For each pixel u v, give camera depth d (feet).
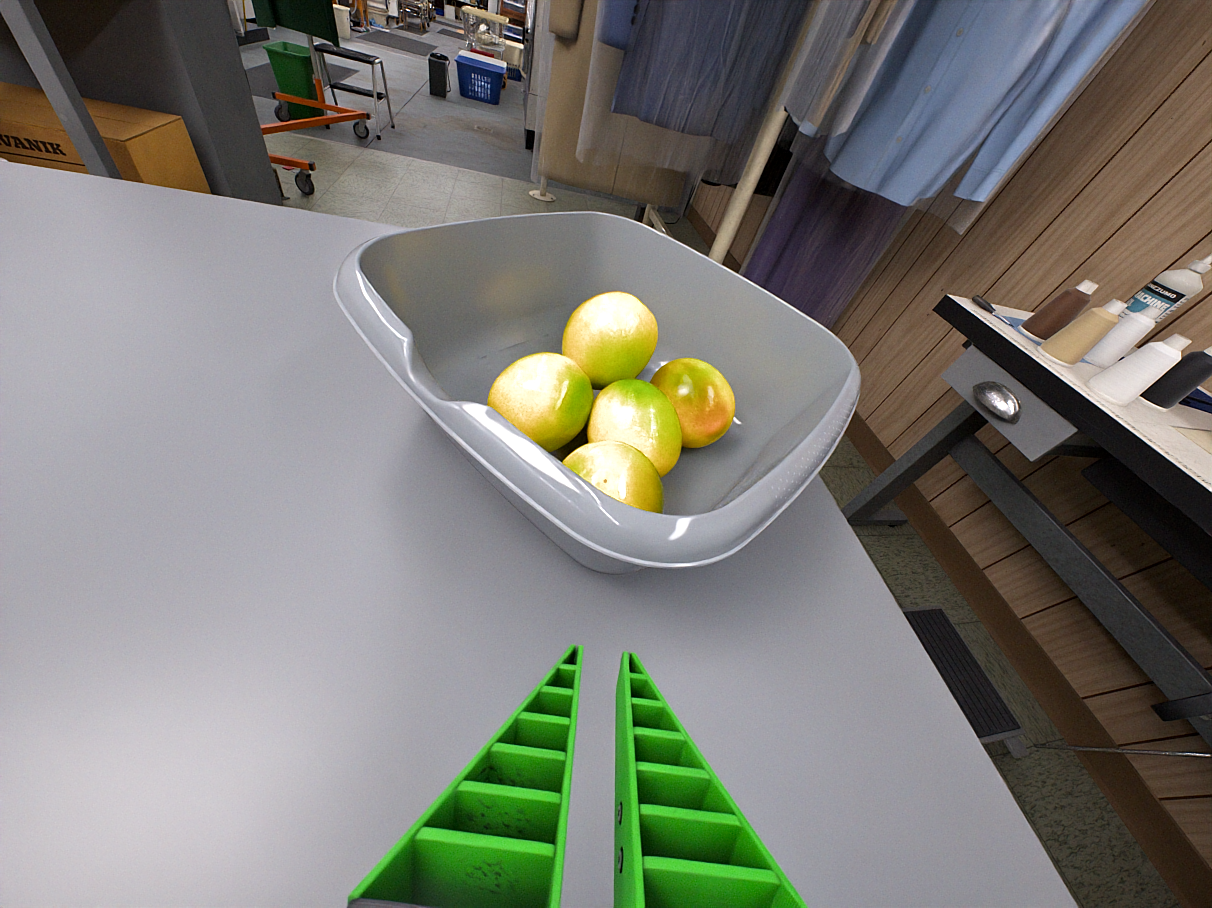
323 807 0.590
